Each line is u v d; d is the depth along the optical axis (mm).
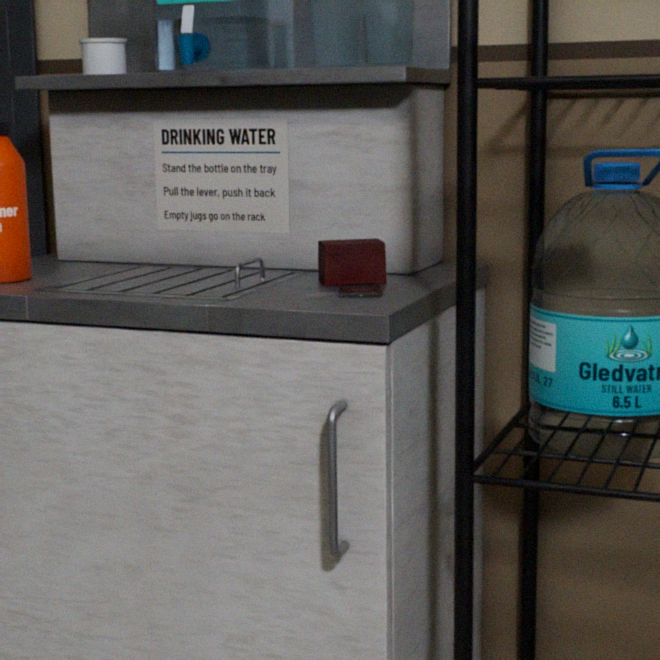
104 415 1370
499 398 1638
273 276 1495
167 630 1394
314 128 1505
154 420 1346
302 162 1520
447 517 1492
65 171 1654
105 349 1353
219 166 1564
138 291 1388
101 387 1364
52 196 1847
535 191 1536
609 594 1632
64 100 1633
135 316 1328
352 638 1304
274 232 1552
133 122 1600
